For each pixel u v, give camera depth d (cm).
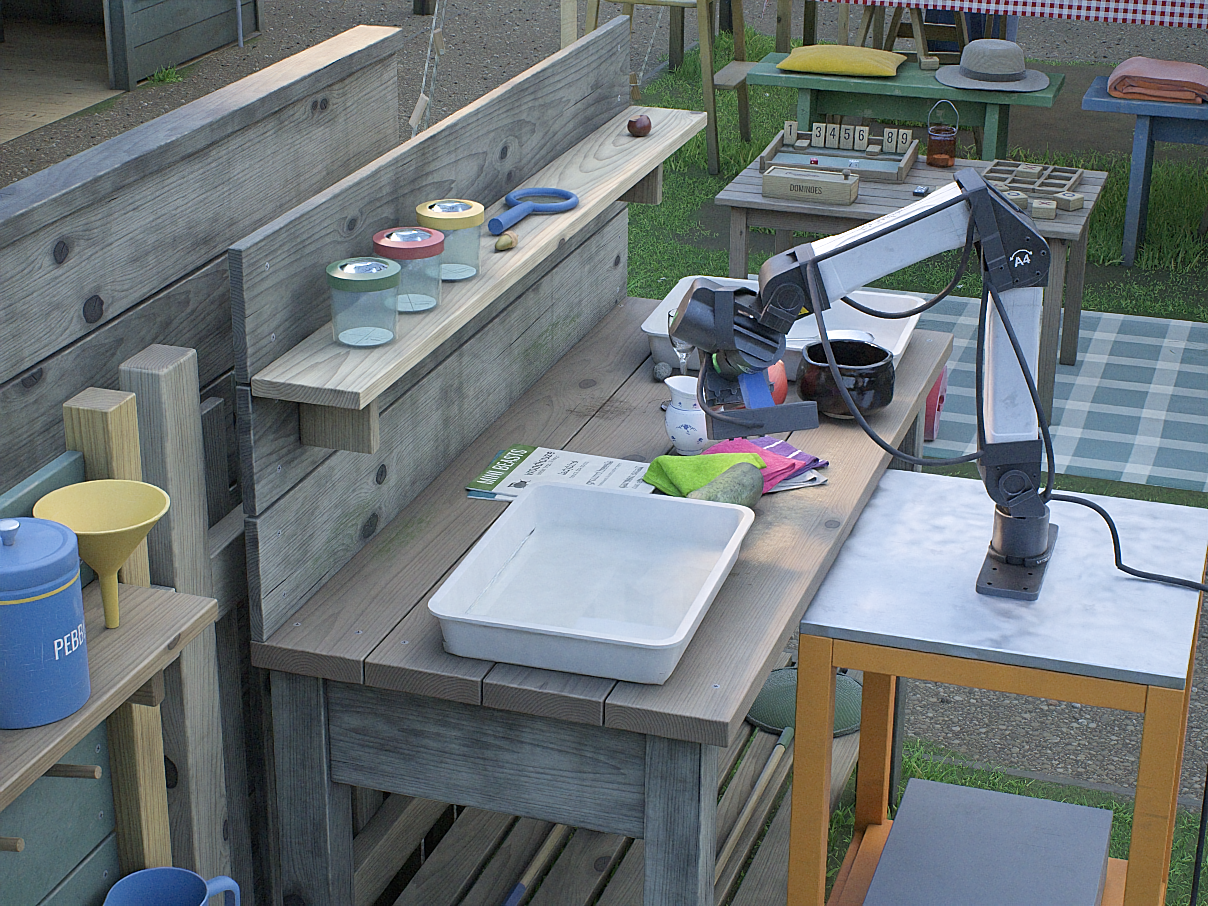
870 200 489.3
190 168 229.6
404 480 257.2
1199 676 383.2
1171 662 233.4
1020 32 886.8
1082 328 551.7
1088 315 561.1
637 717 215.7
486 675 221.6
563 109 293.7
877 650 240.4
